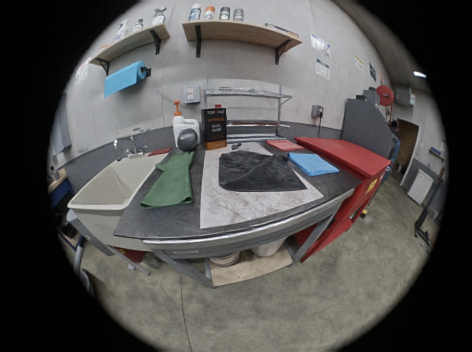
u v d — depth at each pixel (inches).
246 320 13.60
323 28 16.01
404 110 39.05
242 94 25.64
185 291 19.18
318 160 16.80
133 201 7.57
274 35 14.40
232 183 10.30
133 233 4.89
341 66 26.05
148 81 16.18
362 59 24.25
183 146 18.69
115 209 7.19
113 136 17.76
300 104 30.96
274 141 25.29
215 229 6.64
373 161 16.89
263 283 24.38
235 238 6.90
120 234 4.33
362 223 38.12
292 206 8.49
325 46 20.86
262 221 7.36
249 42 18.28
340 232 31.76
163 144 25.19
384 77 33.16
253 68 22.72
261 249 25.20
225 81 22.87
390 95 25.10
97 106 10.89
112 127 16.58
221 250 9.89
